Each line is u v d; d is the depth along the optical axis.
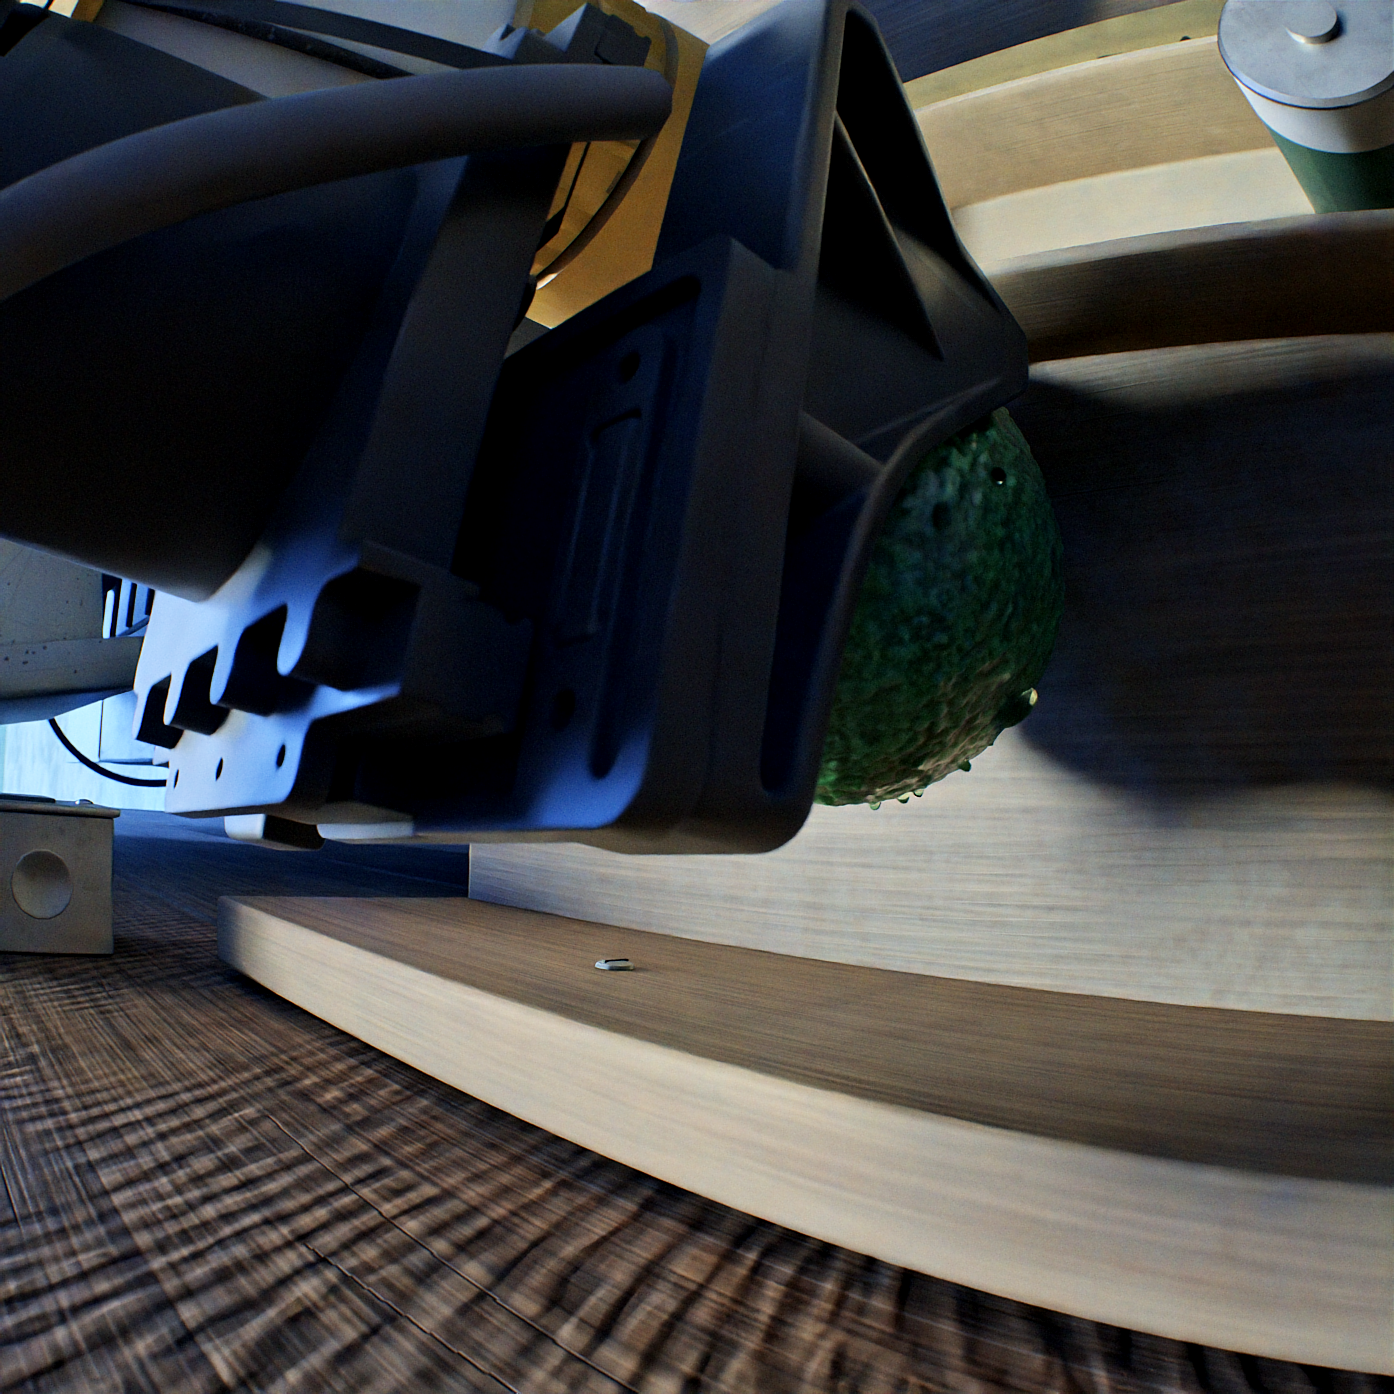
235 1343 0.080
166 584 0.096
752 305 0.078
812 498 0.094
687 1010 0.165
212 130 0.056
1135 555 0.187
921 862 0.217
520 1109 0.158
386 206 0.086
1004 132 0.179
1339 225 0.121
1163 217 0.178
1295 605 0.164
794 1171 0.118
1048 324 0.183
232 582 0.094
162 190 0.055
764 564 0.076
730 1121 0.126
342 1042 0.215
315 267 0.080
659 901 0.272
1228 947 0.169
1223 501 0.174
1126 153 0.177
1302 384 0.163
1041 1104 0.110
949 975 0.210
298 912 0.254
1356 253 0.127
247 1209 0.115
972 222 0.212
